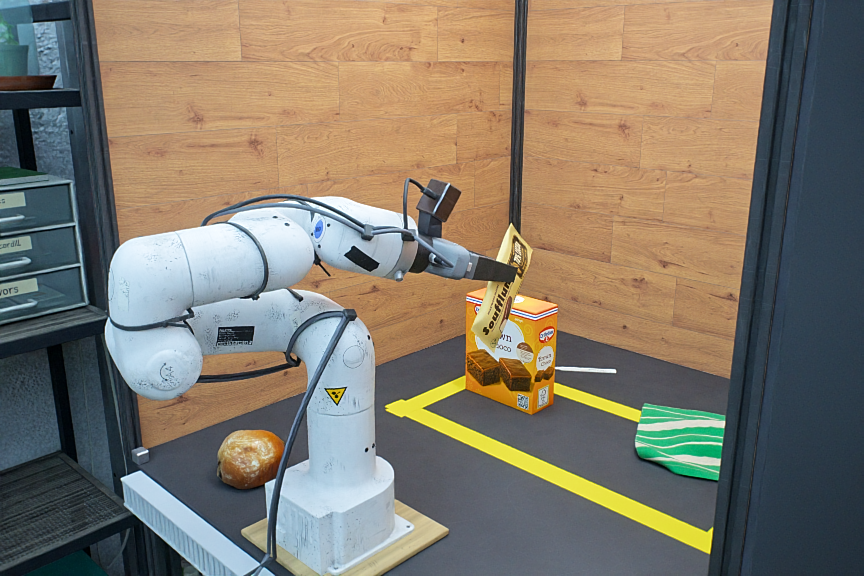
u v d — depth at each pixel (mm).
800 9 385
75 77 1497
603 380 1426
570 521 990
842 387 532
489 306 955
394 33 1370
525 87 1628
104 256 1066
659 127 1433
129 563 1787
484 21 1529
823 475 541
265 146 1225
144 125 1078
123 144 1062
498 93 1600
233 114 1174
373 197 1409
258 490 1063
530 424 1254
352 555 887
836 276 474
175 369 758
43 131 1534
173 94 1100
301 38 1234
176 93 1103
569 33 1528
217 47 1134
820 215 431
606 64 1484
